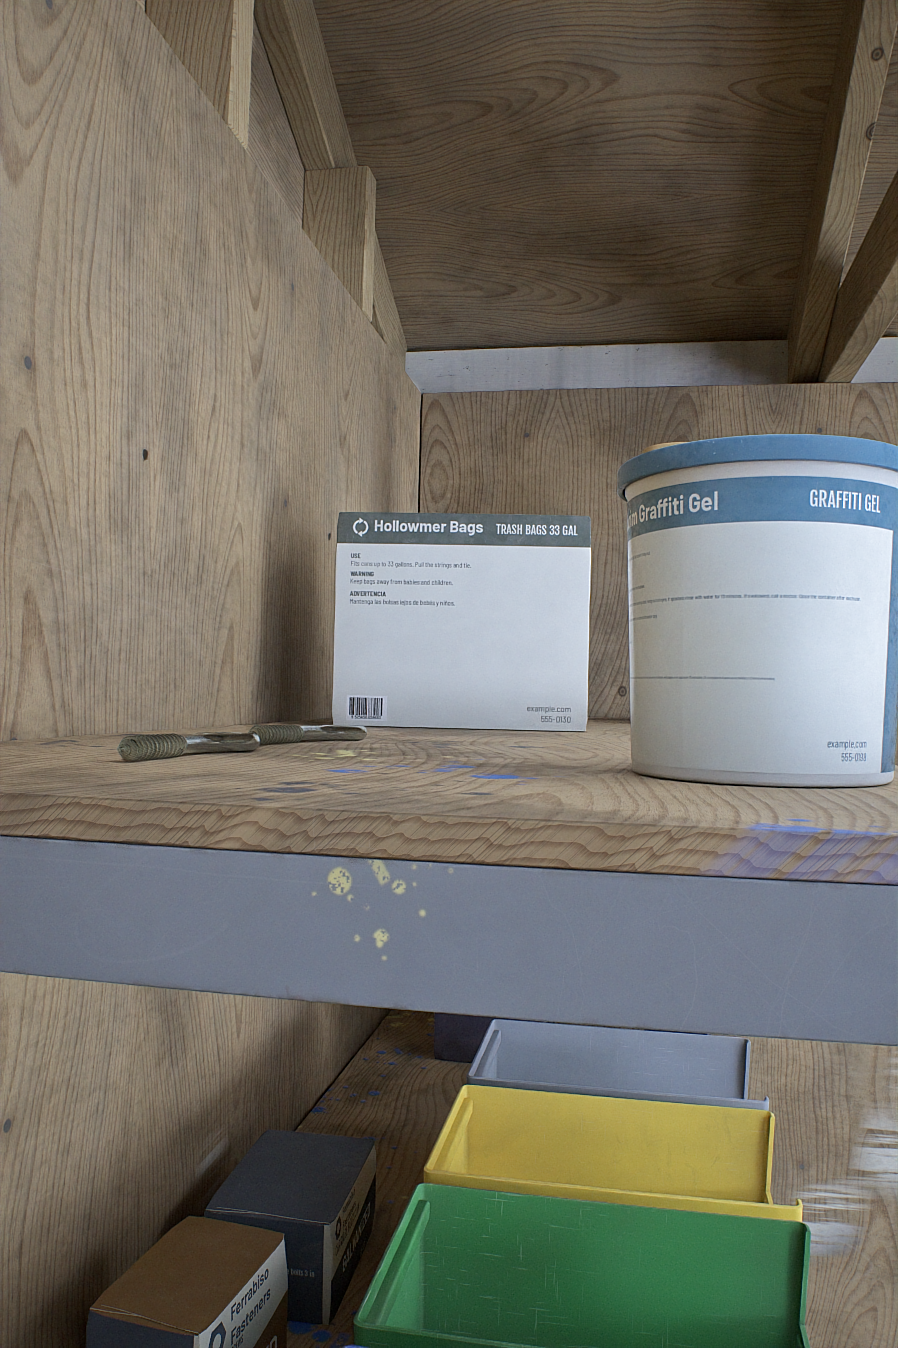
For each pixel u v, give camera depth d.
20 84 0.516
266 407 0.879
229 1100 0.827
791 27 1.066
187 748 0.434
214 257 0.763
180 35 0.794
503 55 1.131
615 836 0.246
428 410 1.488
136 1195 0.669
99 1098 0.621
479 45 1.123
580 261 1.393
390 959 0.255
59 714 0.572
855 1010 0.235
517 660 0.838
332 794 0.295
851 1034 0.235
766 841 0.239
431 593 0.843
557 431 1.452
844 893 0.236
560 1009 0.247
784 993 0.238
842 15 1.047
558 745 0.613
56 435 0.562
